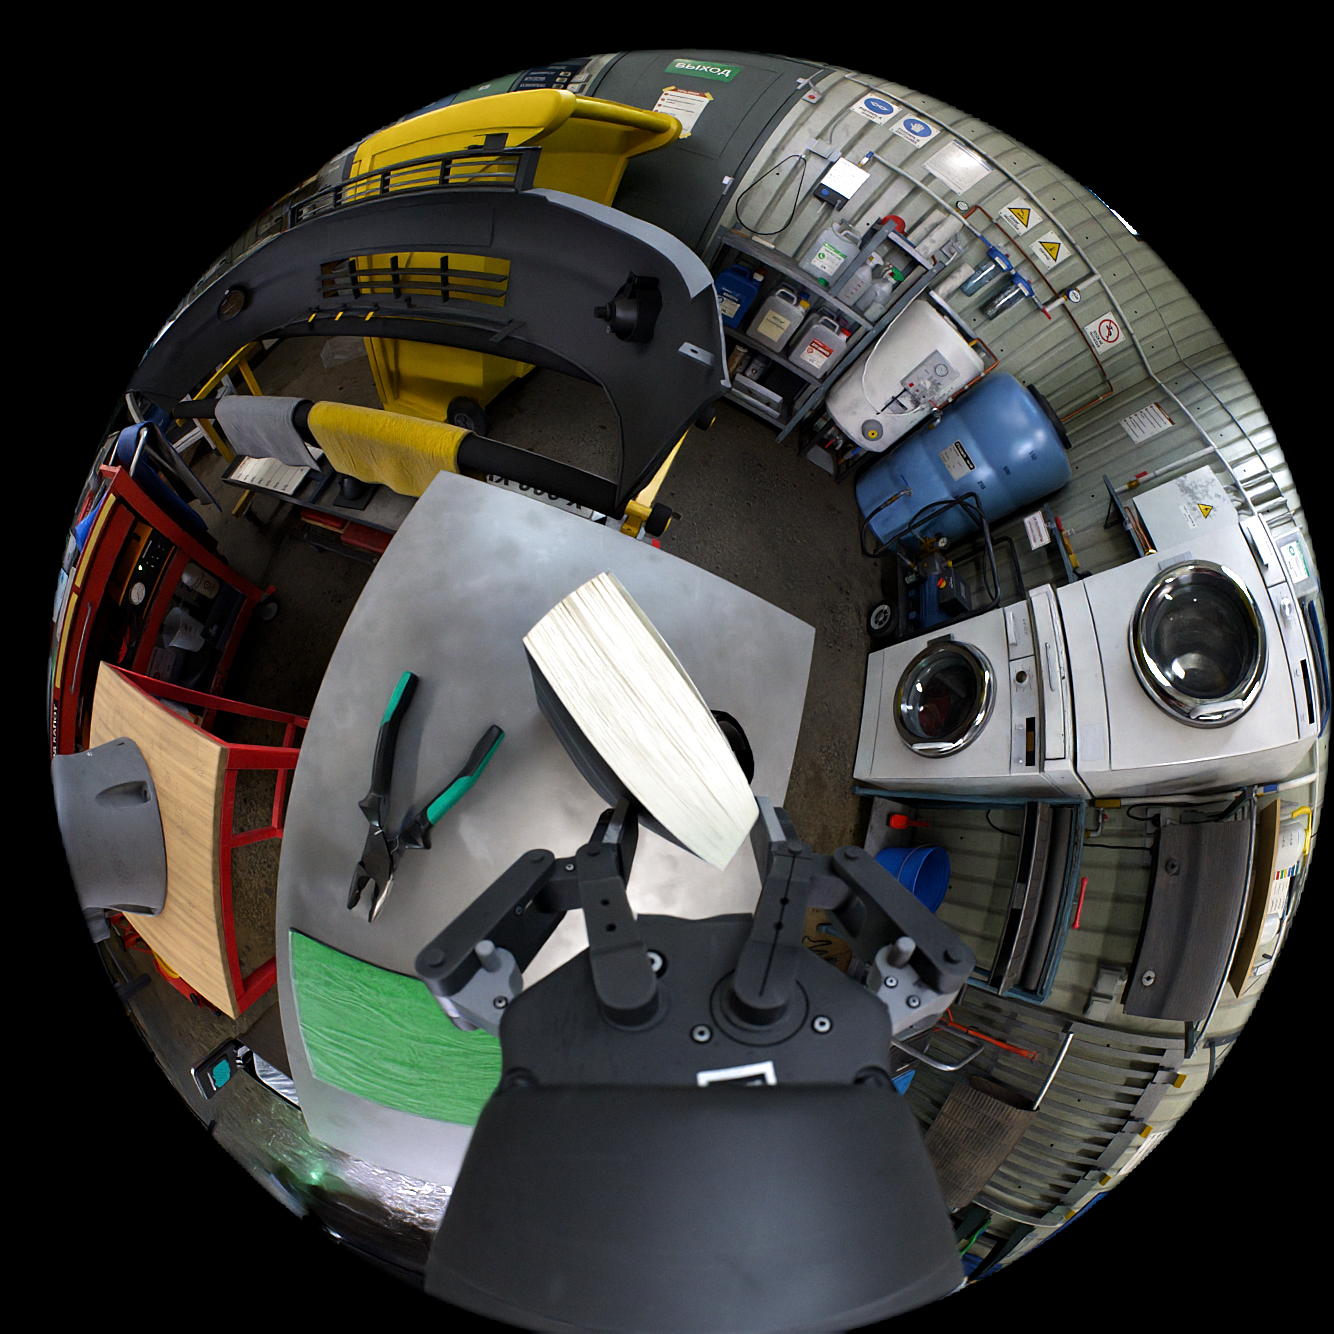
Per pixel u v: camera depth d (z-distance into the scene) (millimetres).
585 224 249
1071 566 941
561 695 116
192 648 438
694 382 278
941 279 688
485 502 277
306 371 714
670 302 326
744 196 598
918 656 1257
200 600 455
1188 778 348
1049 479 944
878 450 1476
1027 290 454
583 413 1272
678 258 217
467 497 271
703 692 330
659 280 315
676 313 325
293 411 276
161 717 124
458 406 891
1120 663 531
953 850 1314
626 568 320
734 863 315
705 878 303
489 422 998
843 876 97
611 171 362
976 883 1131
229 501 586
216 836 158
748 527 1479
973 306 734
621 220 213
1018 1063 548
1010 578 1375
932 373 925
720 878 308
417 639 243
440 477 262
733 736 318
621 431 511
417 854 218
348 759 206
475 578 267
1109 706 549
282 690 715
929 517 1443
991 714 930
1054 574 1113
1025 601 870
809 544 1607
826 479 1781
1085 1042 362
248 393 538
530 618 282
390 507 685
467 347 460
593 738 118
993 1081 552
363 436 360
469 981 61
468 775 230
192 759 149
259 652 679
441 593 254
